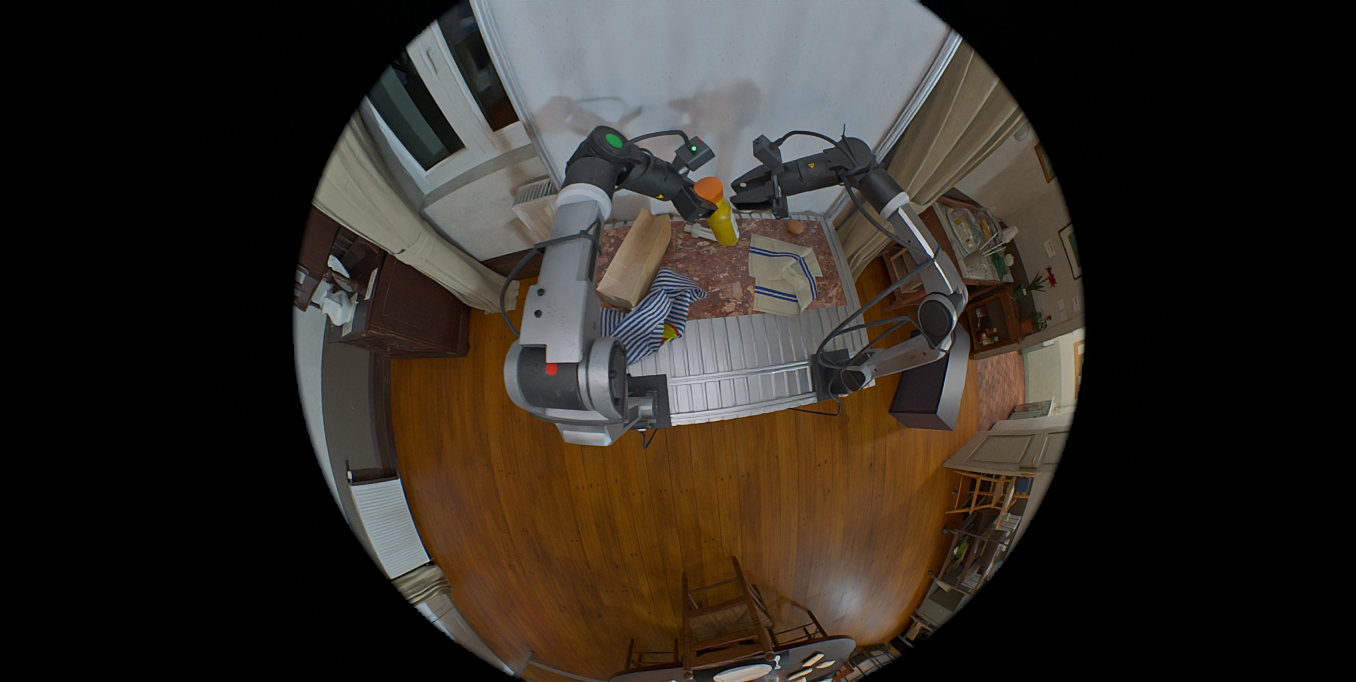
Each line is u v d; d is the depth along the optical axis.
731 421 1.305
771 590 0.968
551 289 0.172
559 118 0.349
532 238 1.109
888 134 0.364
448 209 0.694
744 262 0.697
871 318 1.486
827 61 0.238
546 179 0.722
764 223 0.736
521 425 1.242
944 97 0.203
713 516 1.154
